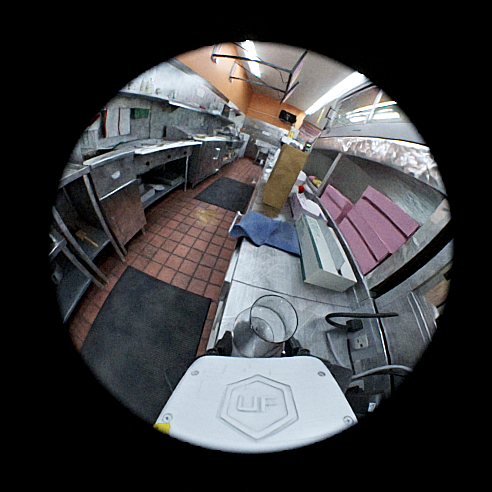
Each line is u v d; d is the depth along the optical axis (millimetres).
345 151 459
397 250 202
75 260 394
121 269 857
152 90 654
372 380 126
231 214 1965
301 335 205
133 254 1000
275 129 4911
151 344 622
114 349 463
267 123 4752
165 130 1369
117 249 795
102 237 659
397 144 184
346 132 457
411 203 295
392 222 232
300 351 98
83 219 670
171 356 628
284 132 4946
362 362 174
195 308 930
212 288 1108
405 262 174
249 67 1797
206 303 990
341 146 497
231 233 350
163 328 733
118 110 505
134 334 607
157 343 645
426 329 82
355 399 88
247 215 417
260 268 285
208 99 1776
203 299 1004
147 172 1496
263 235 347
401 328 132
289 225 429
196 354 708
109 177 517
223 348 106
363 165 430
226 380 53
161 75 614
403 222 196
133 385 376
